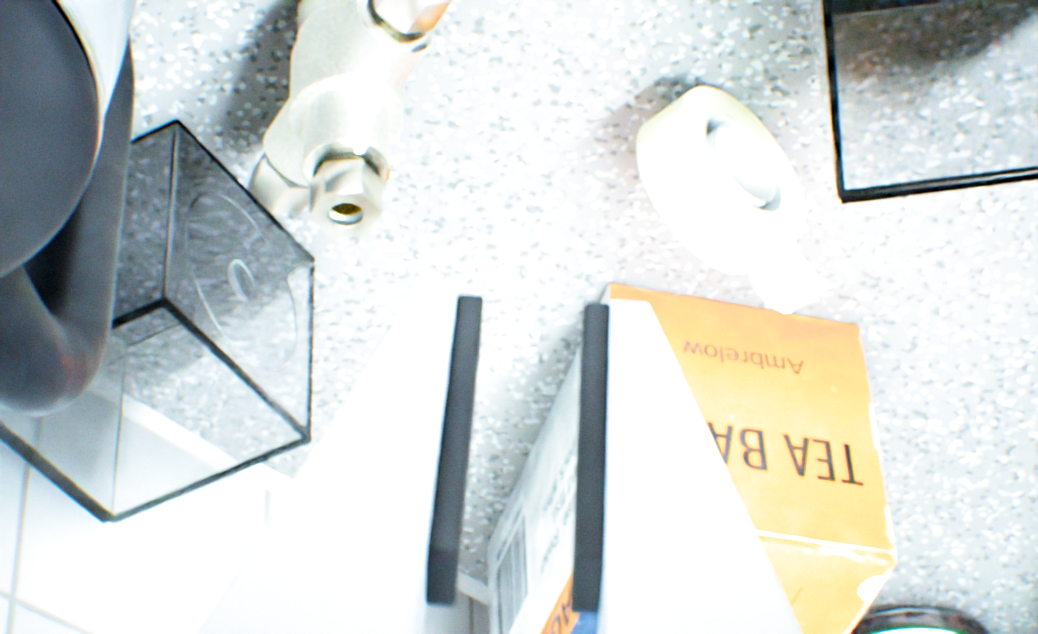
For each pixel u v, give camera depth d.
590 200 0.854
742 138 0.814
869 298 0.895
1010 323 0.907
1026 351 0.919
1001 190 0.858
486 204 0.853
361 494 0.172
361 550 0.166
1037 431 0.953
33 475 0.868
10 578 0.837
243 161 0.834
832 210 0.862
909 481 0.972
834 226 0.867
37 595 0.842
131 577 0.877
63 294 0.625
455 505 0.175
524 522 0.939
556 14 0.793
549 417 0.929
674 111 0.796
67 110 0.513
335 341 0.900
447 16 0.792
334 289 0.880
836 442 0.865
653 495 0.174
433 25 0.735
